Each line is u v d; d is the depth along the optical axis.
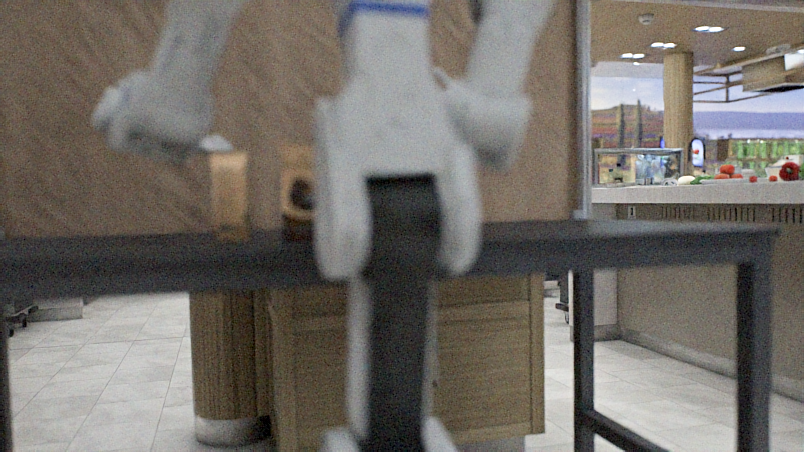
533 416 2.092
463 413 2.029
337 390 1.919
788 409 2.578
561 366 3.296
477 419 2.043
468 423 2.035
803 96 10.196
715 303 3.075
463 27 1.880
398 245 0.907
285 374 1.875
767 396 1.327
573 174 2.014
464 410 2.030
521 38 0.953
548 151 1.976
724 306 3.020
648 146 9.493
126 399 2.901
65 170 1.630
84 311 5.320
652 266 1.240
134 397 2.928
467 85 0.959
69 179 1.631
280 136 1.757
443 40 1.862
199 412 2.341
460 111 0.949
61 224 1.636
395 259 0.923
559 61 1.970
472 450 2.095
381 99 0.922
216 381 2.300
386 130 0.920
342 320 1.916
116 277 0.988
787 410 2.566
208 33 0.927
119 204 1.650
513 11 0.958
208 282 1.024
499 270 1.156
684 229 1.314
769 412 1.330
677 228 1.355
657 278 3.480
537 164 1.978
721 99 9.794
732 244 1.287
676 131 7.243
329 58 1.779
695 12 5.612
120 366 3.493
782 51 7.087
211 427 2.320
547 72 1.962
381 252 0.906
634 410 2.606
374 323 0.943
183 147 1.060
